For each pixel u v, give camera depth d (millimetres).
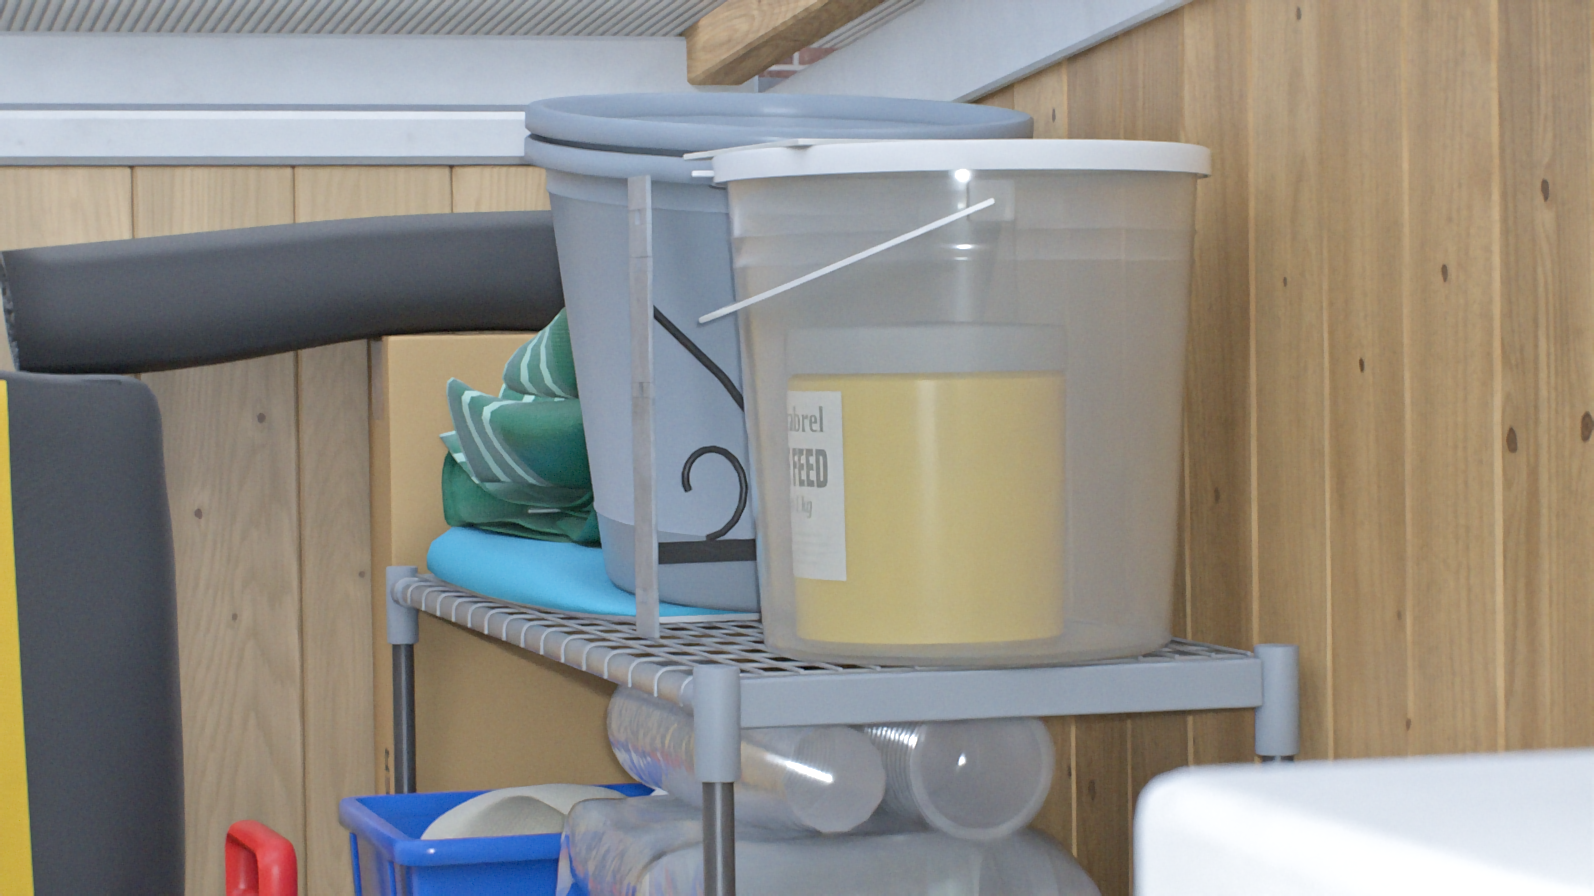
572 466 2466
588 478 2488
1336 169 1924
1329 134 1931
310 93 2909
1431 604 1826
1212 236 2088
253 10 2854
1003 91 2429
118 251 2753
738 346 2168
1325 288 1943
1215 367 2088
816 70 2802
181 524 2858
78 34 2862
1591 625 1668
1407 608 1853
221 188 2861
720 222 2146
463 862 2480
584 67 2968
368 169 2892
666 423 2199
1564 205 1684
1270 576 2019
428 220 2825
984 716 1901
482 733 2806
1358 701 1911
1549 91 1696
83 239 2834
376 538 2853
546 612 2818
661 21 2975
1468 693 1789
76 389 2676
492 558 2447
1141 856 467
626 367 2206
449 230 2817
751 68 2913
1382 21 1866
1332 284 1931
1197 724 2125
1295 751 1944
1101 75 2253
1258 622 2042
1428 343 1823
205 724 2866
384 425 2806
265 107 2892
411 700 2761
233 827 2666
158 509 2705
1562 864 383
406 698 2759
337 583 2892
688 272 2162
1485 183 1760
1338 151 1921
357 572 2896
